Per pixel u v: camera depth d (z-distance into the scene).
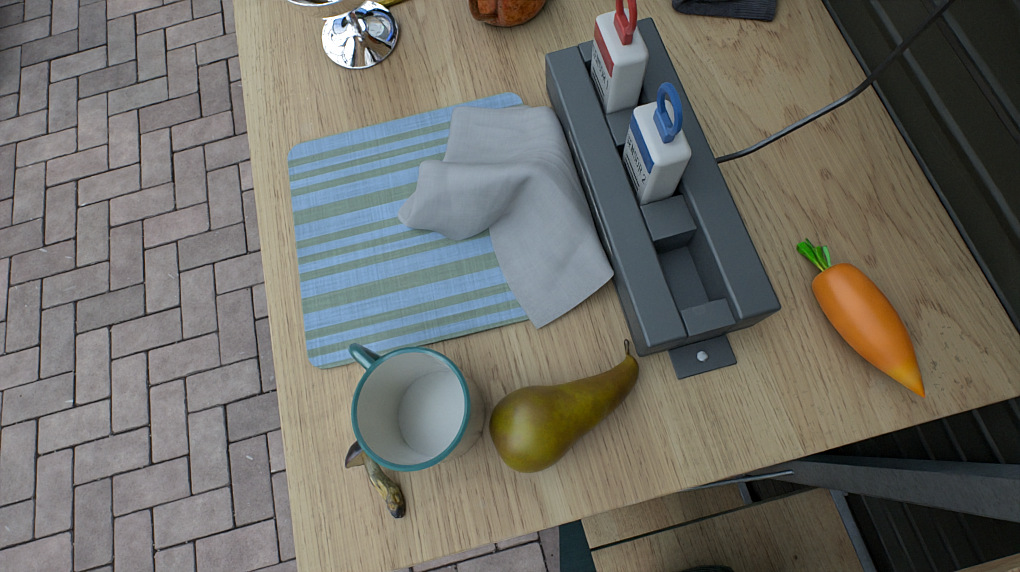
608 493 0.397
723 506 1.086
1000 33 0.367
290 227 0.489
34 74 1.791
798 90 0.490
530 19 0.541
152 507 1.320
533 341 0.437
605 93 0.433
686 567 0.700
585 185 0.442
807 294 0.431
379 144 0.504
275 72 0.547
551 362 0.431
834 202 0.453
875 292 0.388
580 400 0.376
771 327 0.425
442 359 0.345
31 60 1.811
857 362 0.411
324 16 0.452
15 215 1.620
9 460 1.383
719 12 0.518
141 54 1.779
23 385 1.446
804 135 0.475
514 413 0.363
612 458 0.404
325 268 0.469
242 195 1.576
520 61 0.526
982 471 0.440
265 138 0.522
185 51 1.767
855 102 0.481
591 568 0.479
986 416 0.468
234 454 1.340
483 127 0.489
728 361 0.417
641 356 0.420
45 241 1.584
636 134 0.382
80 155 1.670
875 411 0.399
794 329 0.423
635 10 0.360
